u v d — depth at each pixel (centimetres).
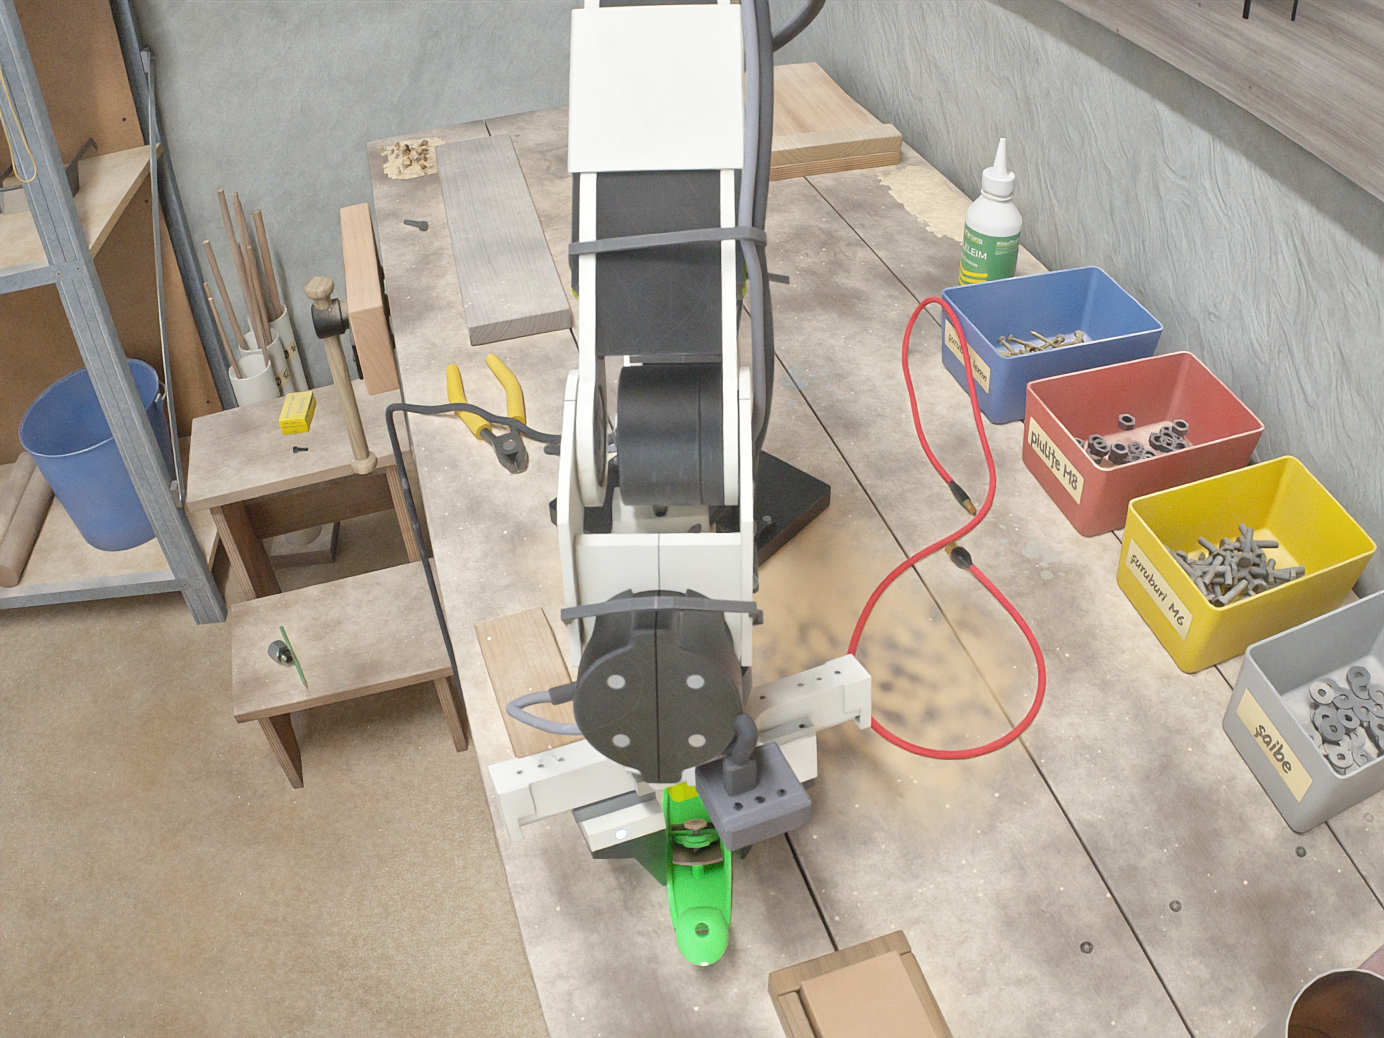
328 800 162.9
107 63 157.6
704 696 40.2
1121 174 88.3
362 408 163.0
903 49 120.3
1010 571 74.0
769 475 79.4
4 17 113.4
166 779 164.9
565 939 55.2
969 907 55.8
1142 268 89.3
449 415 88.4
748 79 41.1
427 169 123.8
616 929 55.7
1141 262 89.2
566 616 41.1
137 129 166.9
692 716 40.7
